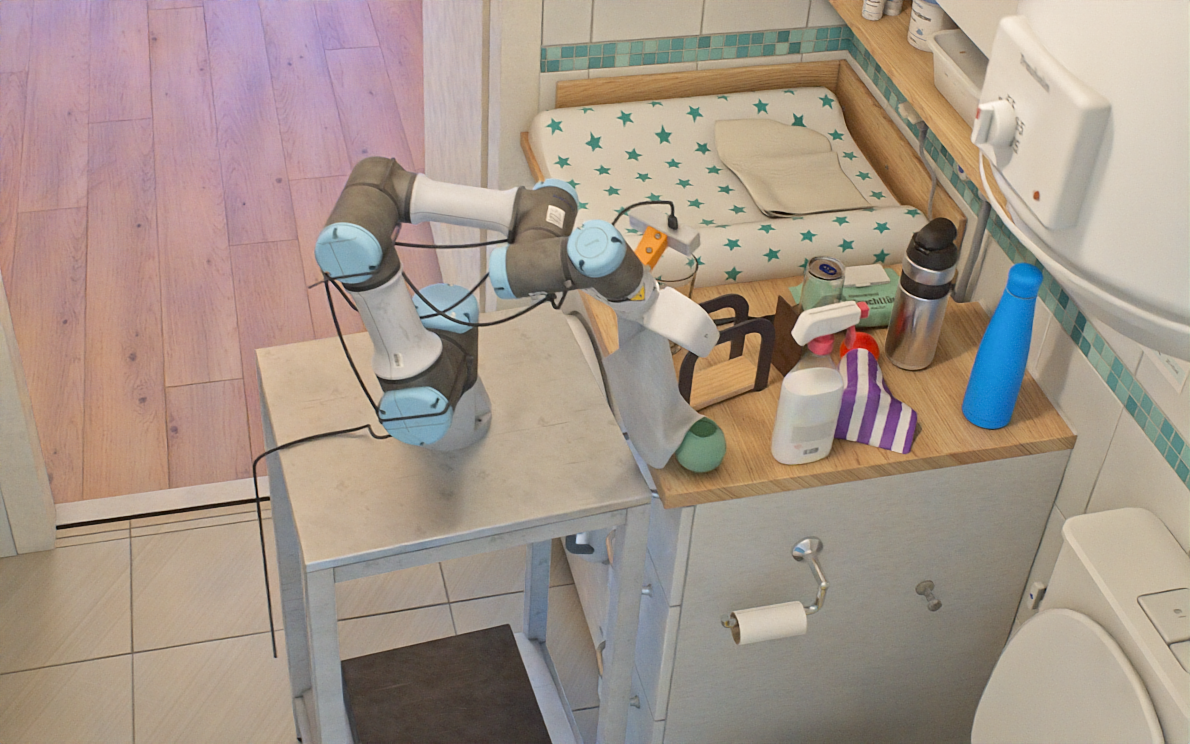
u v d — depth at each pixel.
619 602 2.105
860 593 2.232
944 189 2.440
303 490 1.957
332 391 2.112
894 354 2.217
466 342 1.942
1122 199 1.189
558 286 1.712
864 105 2.677
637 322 1.939
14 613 2.889
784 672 2.305
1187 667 1.756
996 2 1.751
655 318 1.792
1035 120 1.229
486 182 2.949
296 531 1.911
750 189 2.487
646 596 2.263
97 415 3.337
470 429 2.029
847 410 2.092
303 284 3.754
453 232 3.471
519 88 2.647
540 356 2.200
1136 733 1.783
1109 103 1.166
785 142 2.605
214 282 3.738
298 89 4.500
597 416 2.105
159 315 3.624
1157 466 1.957
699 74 2.694
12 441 2.832
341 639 2.889
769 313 2.315
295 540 2.385
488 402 2.063
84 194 4.003
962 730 2.540
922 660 2.382
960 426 2.135
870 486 2.088
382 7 4.946
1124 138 1.167
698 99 2.666
